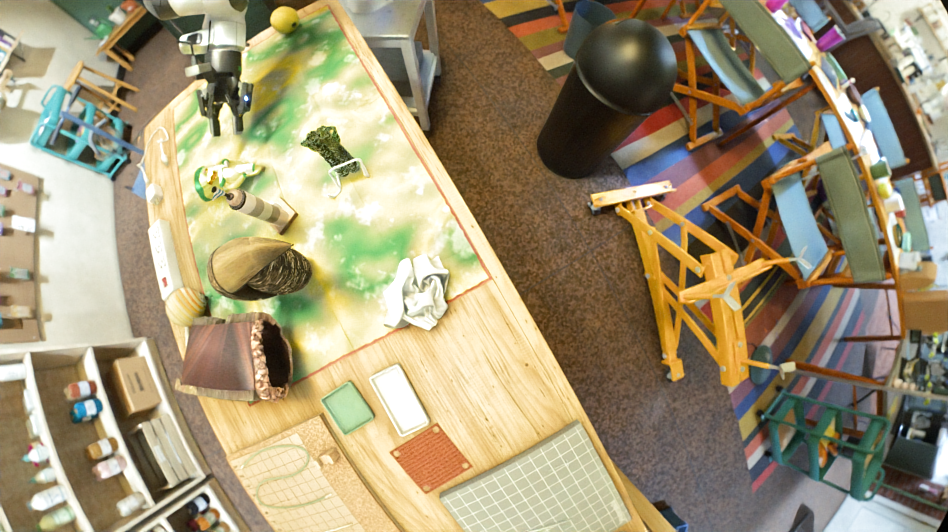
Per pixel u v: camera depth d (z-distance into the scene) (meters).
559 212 1.261
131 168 1.295
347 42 0.546
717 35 0.945
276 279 0.366
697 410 1.141
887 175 0.445
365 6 0.688
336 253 0.484
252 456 0.413
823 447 0.644
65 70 0.723
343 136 0.513
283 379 0.414
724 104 0.980
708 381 1.160
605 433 1.134
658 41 0.567
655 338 1.190
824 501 0.965
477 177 1.278
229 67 0.359
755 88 0.911
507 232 1.247
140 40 1.432
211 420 0.437
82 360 0.684
